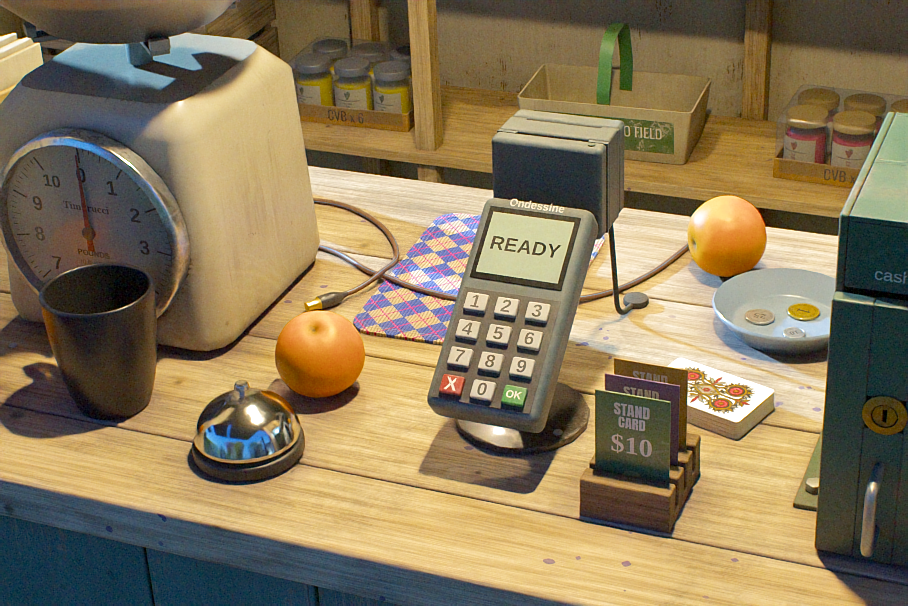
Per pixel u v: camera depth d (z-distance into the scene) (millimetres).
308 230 1541
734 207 1487
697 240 1495
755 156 2898
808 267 1532
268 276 1481
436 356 1425
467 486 1260
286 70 1476
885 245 1062
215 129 1373
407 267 1557
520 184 1313
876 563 1162
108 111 1374
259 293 1469
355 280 1547
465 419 1261
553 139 1295
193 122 1361
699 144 2951
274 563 1229
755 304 1468
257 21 3206
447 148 2981
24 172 1405
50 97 1394
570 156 1285
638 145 2882
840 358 1094
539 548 1192
